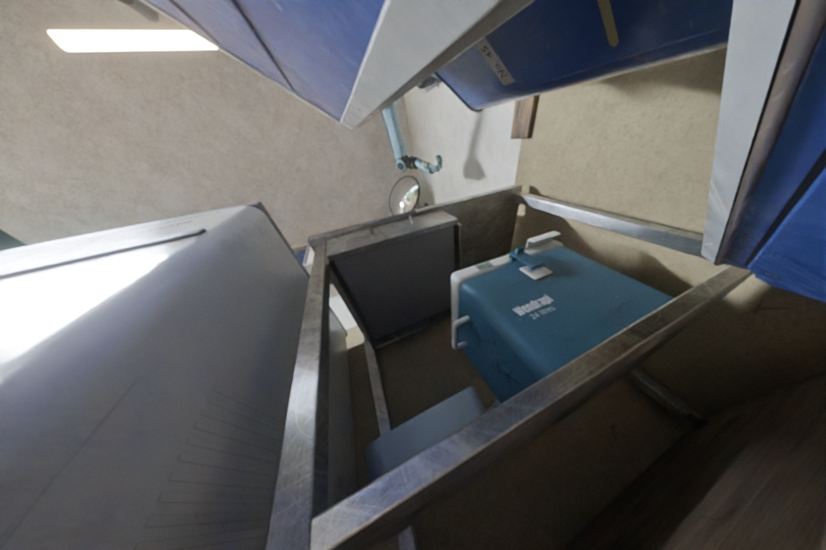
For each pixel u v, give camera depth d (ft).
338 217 6.646
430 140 5.014
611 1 0.497
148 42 3.536
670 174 1.551
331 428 1.500
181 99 4.117
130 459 0.490
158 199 4.768
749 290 1.397
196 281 0.844
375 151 6.023
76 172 4.095
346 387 2.119
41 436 0.392
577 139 2.049
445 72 1.079
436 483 0.610
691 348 1.784
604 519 1.370
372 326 2.496
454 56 0.279
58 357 0.467
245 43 0.638
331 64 0.446
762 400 1.418
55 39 3.208
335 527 0.518
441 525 1.534
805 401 1.103
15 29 3.137
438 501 1.168
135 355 0.568
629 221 1.663
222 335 0.870
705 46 0.499
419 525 1.547
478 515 1.553
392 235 1.892
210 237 1.077
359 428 2.121
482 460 0.821
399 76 0.325
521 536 1.451
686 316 0.958
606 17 0.529
